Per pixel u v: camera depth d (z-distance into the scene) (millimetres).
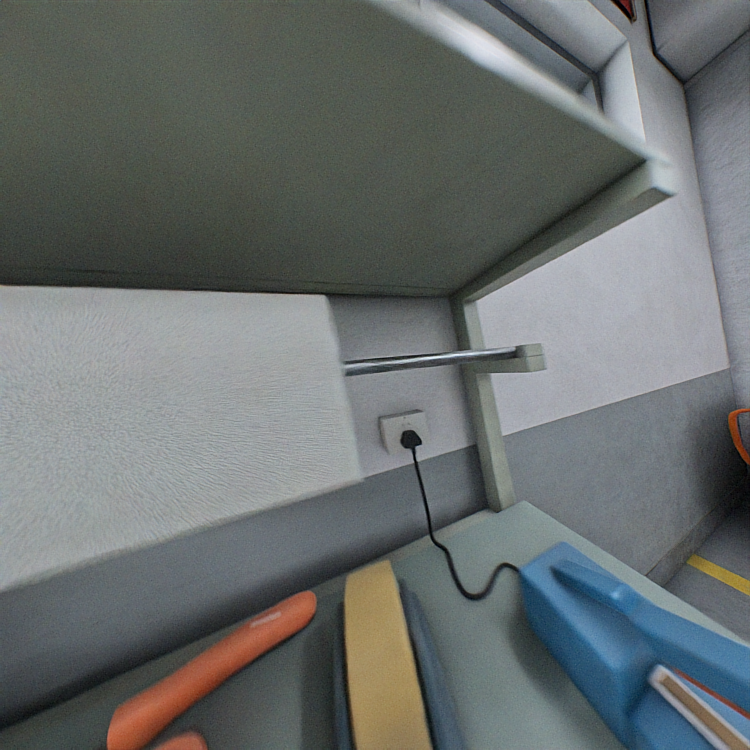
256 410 104
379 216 178
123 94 90
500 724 158
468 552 303
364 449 356
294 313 123
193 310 108
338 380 119
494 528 341
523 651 195
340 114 106
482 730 156
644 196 161
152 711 165
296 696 183
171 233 171
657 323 786
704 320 963
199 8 72
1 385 75
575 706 162
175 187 133
